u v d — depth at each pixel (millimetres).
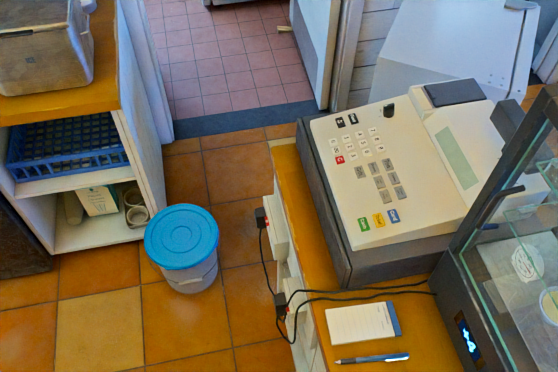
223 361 1840
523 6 1694
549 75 2677
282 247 1225
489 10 1697
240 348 1868
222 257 2094
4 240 1777
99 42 1530
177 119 2566
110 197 1992
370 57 2302
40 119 1382
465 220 811
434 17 1674
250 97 2661
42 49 1280
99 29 1568
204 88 2702
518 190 657
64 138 1823
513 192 658
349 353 947
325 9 2172
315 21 2393
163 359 1844
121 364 1834
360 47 2241
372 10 2090
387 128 1090
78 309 1960
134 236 2019
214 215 2218
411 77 1567
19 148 1771
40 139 1825
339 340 954
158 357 1849
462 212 947
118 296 1992
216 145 2462
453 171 995
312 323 1065
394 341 961
